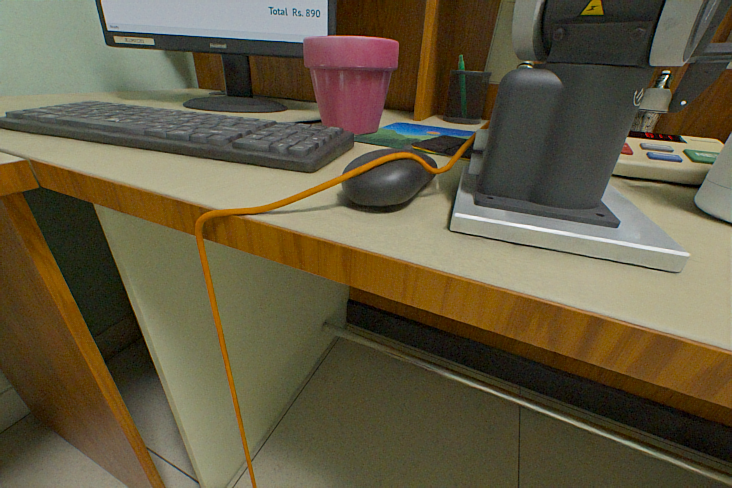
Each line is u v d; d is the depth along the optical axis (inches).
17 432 31.49
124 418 20.45
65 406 24.56
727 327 5.78
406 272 7.26
